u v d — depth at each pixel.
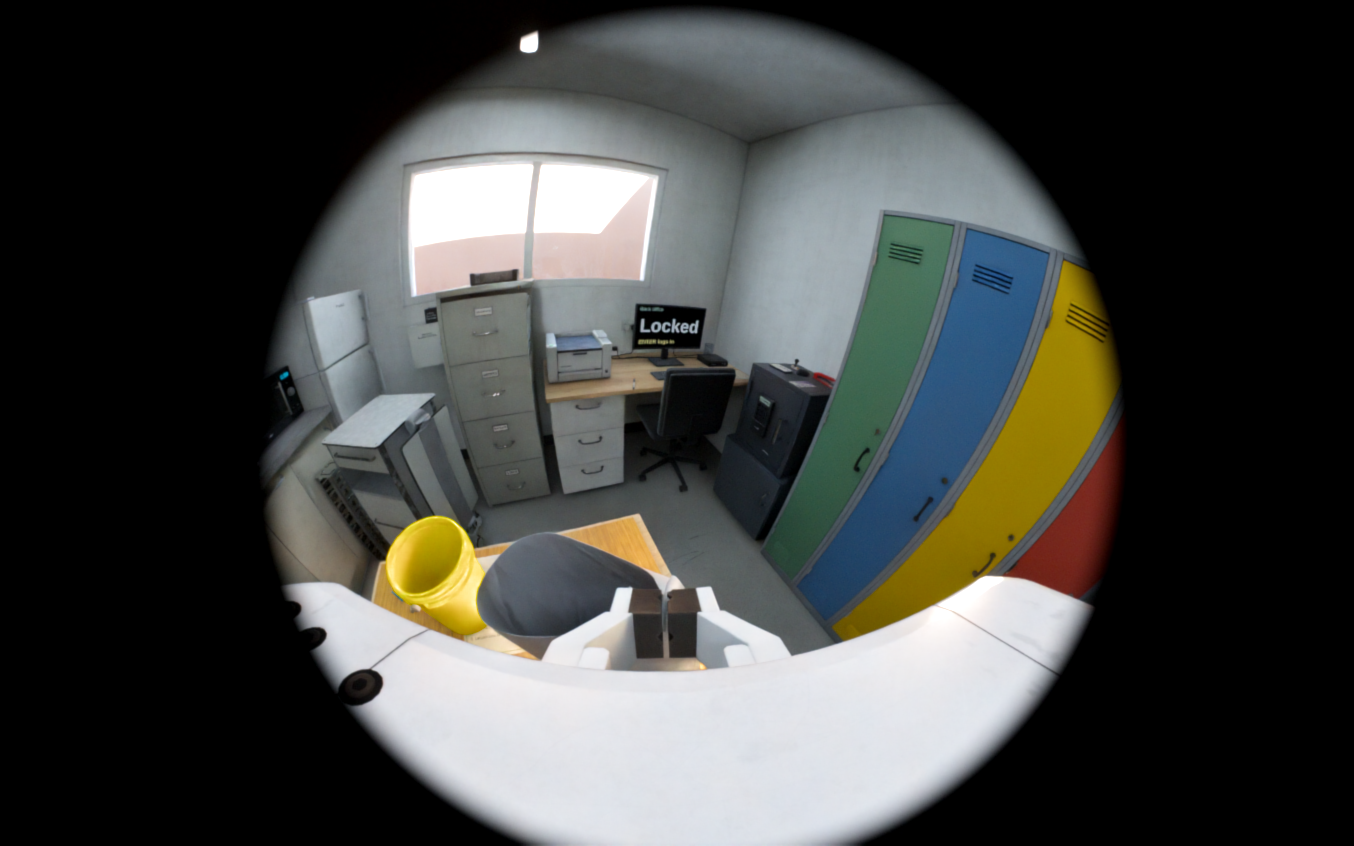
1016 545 0.411
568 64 0.484
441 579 0.396
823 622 1.153
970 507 0.560
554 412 1.356
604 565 0.119
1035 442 0.370
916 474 0.732
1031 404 0.371
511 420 1.293
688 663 0.115
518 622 0.103
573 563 0.128
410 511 0.752
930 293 0.574
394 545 0.287
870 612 0.896
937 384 0.629
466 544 0.363
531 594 0.118
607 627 0.056
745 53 0.452
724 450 1.752
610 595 0.149
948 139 0.410
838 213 1.091
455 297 0.989
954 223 0.418
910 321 0.662
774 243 1.555
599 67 0.553
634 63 0.553
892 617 0.798
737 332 2.099
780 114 0.914
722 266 1.997
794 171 1.201
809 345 1.537
